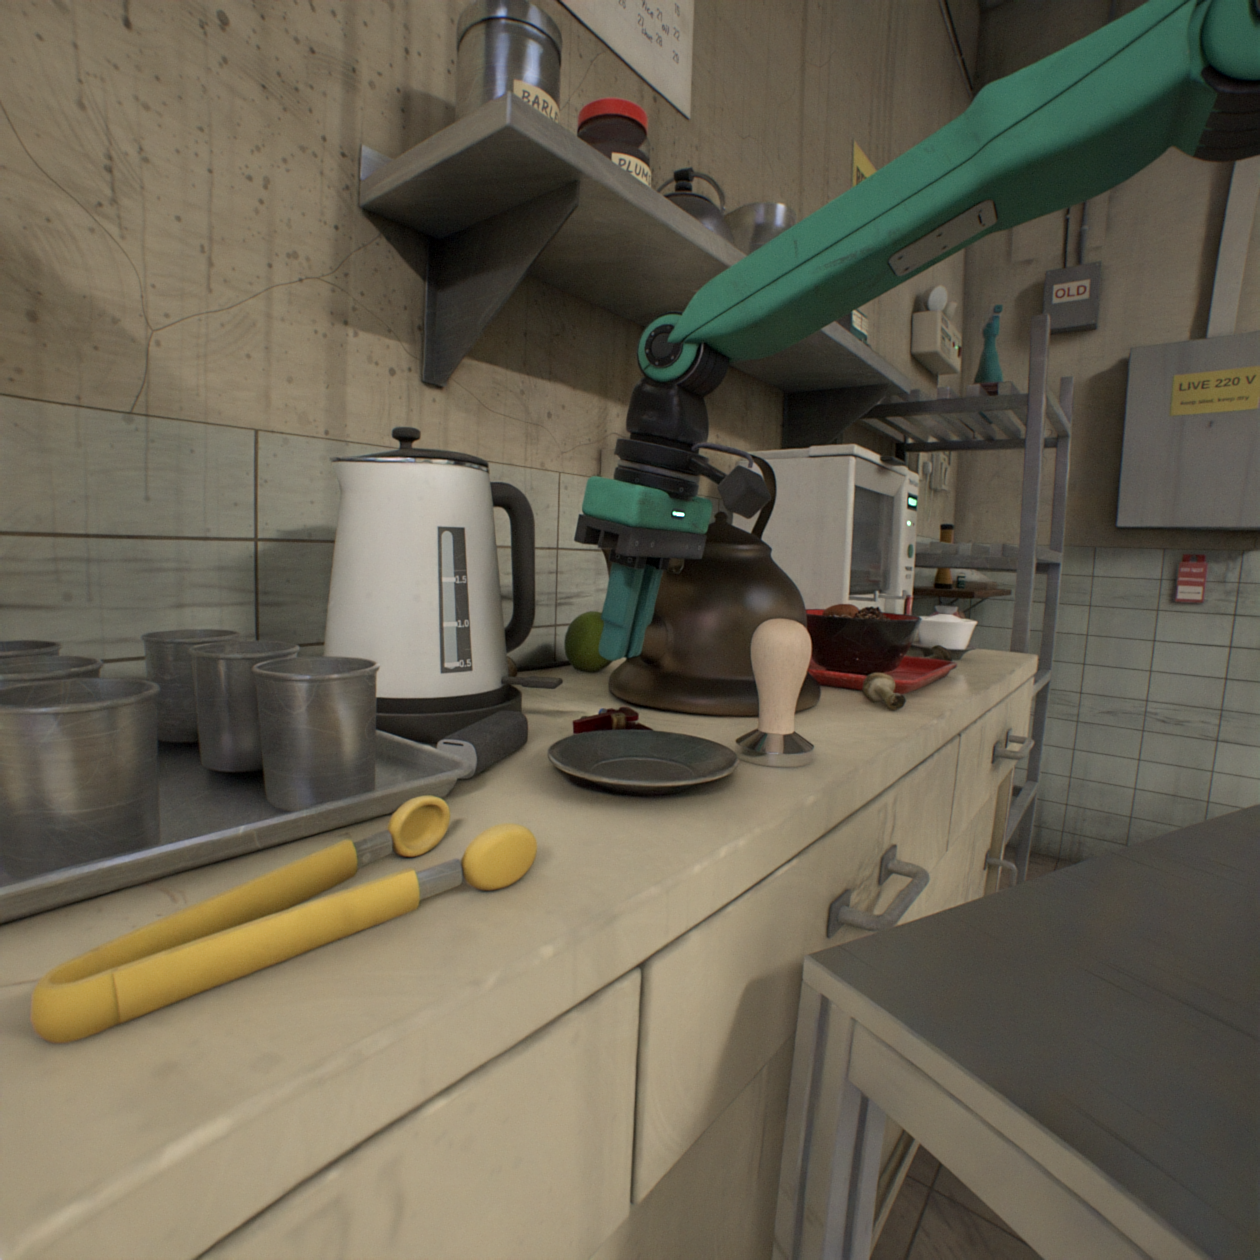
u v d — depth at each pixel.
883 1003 0.329
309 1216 0.185
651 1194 0.380
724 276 0.448
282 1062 0.184
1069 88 0.331
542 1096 0.261
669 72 1.002
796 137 1.342
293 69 0.594
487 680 0.566
